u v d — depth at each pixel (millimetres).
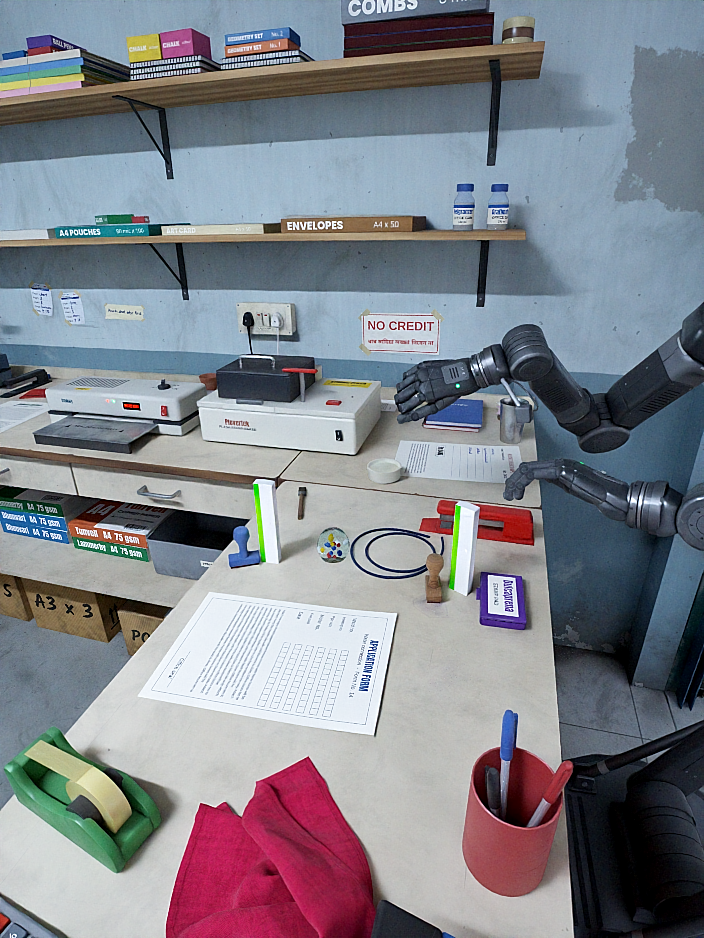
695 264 1345
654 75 1213
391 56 1133
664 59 1196
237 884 465
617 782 1191
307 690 665
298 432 1322
